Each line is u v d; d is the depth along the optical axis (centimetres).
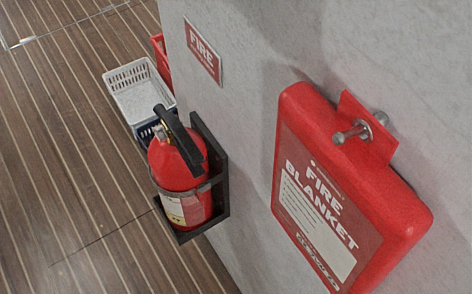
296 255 73.1
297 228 54.2
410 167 35.6
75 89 188.4
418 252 40.5
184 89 85.8
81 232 153.8
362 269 42.4
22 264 147.6
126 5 217.2
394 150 33.0
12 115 180.9
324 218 44.5
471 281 35.7
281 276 88.1
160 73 190.5
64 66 195.4
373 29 31.9
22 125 178.2
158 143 77.6
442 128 30.5
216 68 63.3
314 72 41.6
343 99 35.3
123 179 165.0
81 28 208.4
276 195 55.1
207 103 76.7
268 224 78.9
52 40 204.1
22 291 142.9
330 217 43.0
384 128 33.0
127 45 202.5
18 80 191.0
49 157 170.1
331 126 37.5
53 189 162.7
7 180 164.7
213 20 57.0
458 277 37.0
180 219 94.4
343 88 38.6
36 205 159.2
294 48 42.7
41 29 208.0
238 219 97.6
